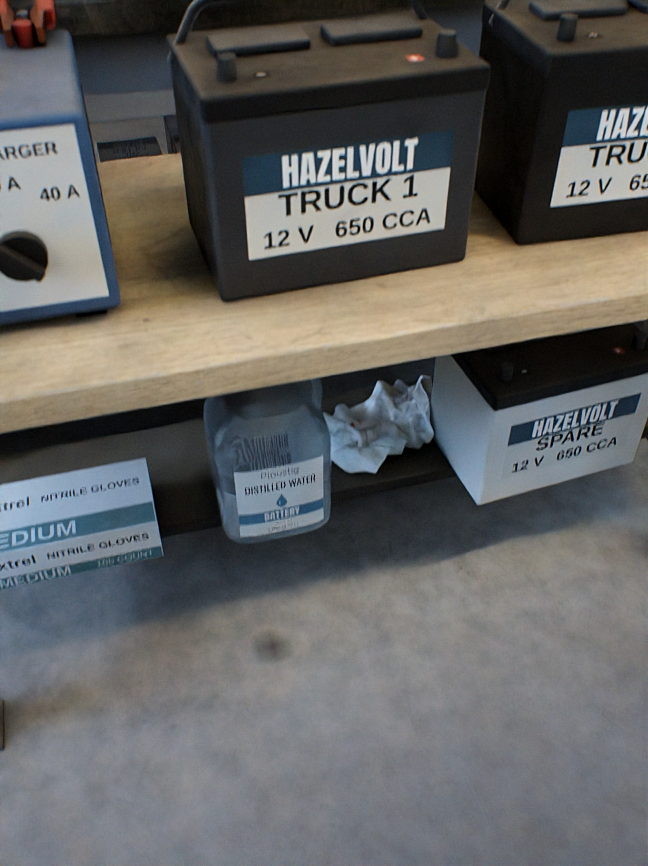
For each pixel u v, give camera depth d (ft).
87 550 3.510
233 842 3.418
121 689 3.929
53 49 2.514
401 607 4.273
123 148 4.592
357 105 2.381
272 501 3.543
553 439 3.741
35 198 2.284
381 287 2.753
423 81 2.393
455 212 2.722
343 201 2.567
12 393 2.349
